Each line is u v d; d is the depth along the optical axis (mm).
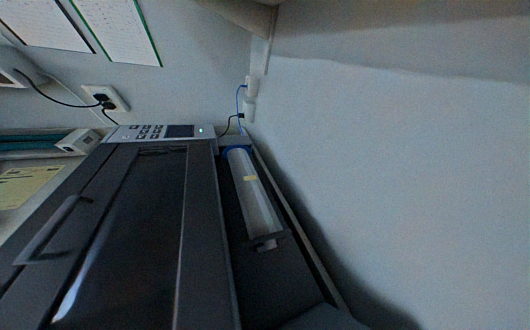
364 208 205
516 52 88
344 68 195
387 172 168
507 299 107
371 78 166
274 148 483
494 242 108
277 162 481
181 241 184
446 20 110
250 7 302
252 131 713
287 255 298
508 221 101
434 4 114
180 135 388
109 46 415
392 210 171
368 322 237
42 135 504
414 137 140
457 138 115
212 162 322
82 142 515
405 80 138
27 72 385
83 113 552
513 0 86
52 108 511
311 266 313
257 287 251
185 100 615
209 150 354
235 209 369
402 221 163
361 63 173
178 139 376
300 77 286
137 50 438
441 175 127
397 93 146
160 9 384
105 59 439
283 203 410
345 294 278
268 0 277
